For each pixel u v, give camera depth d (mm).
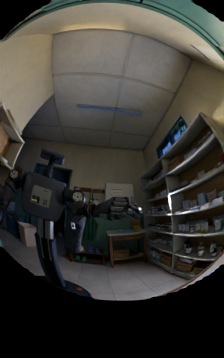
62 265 389
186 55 858
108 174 2234
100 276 366
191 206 827
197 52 501
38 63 649
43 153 506
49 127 2022
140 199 1992
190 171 1082
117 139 2481
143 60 1079
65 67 1060
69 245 235
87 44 831
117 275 428
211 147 747
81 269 456
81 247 948
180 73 1167
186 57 909
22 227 599
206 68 703
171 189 1128
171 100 1606
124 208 229
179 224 814
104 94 1538
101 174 2197
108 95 1557
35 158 1955
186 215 896
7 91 371
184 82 1223
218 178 635
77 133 2255
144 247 1012
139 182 2256
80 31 626
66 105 1629
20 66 385
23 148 1977
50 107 1600
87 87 1405
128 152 2744
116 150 2703
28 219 1021
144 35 723
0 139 411
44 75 902
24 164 1737
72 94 1469
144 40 813
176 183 1196
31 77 658
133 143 2627
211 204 498
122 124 2096
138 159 2666
